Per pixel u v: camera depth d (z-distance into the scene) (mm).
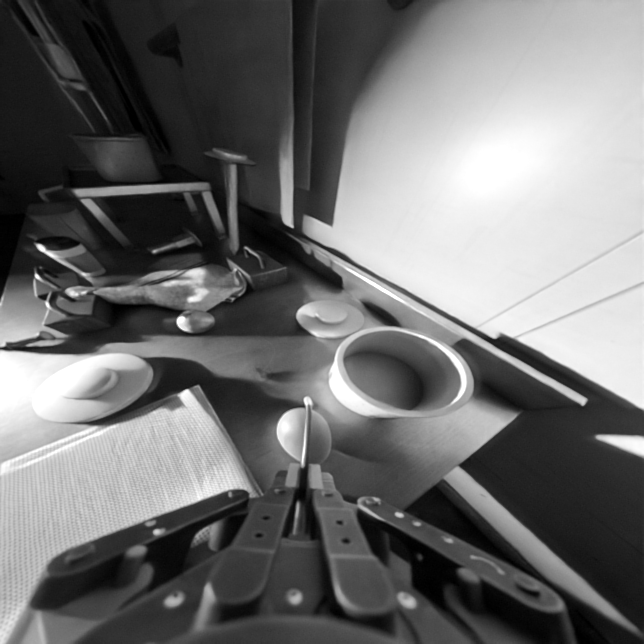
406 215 319
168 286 435
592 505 350
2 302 420
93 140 462
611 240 187
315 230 520
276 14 231
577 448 316
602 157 168
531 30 161
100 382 283
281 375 333
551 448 350
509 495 511
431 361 303
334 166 371
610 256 192
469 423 294
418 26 205
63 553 56
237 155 386
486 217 246
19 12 390
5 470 228
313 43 247
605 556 388
